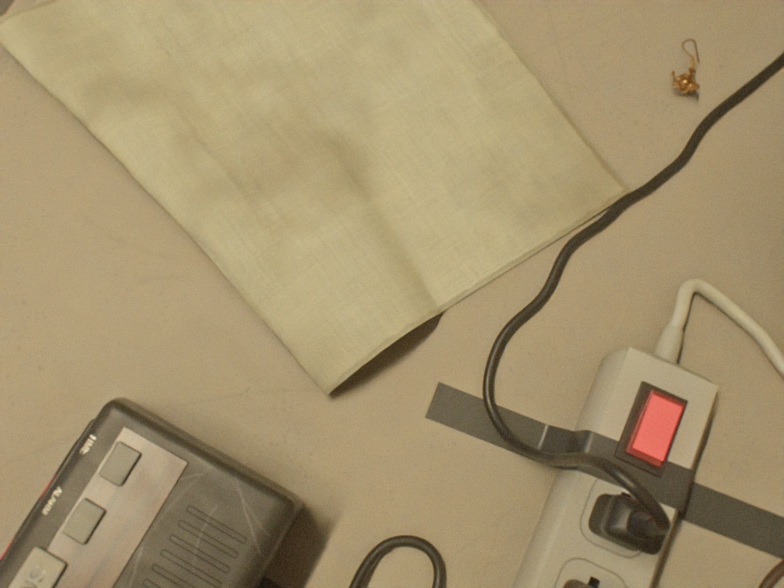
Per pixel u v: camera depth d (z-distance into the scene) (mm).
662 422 370
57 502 336
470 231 436
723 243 439
